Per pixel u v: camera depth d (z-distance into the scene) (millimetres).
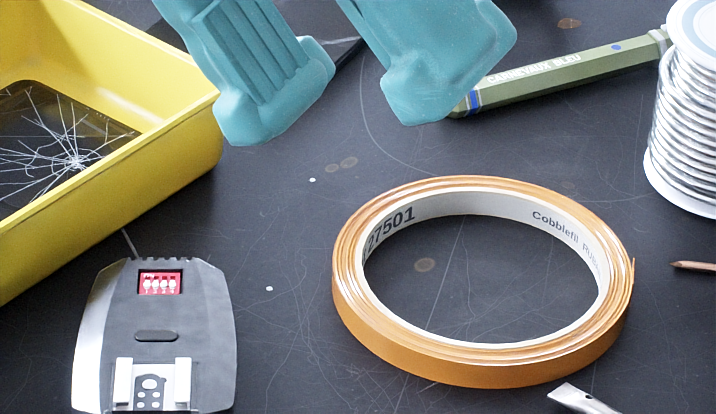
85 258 606
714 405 563
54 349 571
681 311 597
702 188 627
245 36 508
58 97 666
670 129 628
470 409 558
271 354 573
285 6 721
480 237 622
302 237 619
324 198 636
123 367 538
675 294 603
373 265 609
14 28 677
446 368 562
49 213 579
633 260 600
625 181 650
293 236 619
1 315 583
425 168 651
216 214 627
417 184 628
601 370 573
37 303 588
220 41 504
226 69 509
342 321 587
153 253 609
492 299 598
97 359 546
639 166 657
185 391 531
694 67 612
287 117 514
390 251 615
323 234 620
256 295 595
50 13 674
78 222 594
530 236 624
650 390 567
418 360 564
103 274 578
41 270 590
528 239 622
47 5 673
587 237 609
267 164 650
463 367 560
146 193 617
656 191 646
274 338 579
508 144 664
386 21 446
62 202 582
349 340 580
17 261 577
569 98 689
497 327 587
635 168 656
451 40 444
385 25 447
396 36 448
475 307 594
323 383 564
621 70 697
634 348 582
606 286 589
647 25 730
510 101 681
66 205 584
